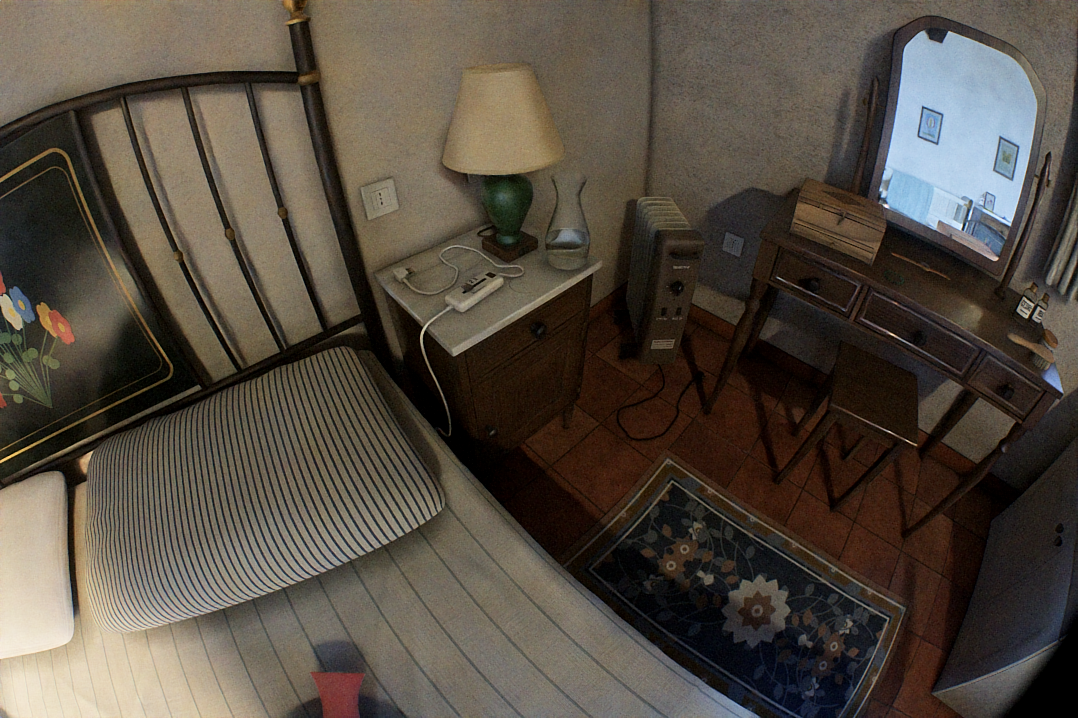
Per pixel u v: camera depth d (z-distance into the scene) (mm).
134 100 502
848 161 888
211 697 237
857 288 675
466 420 884
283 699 268
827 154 944
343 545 429
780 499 888
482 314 798
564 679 311
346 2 676
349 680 292
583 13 1057
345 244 833
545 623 388
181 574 332
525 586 441
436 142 947
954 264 598
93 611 241
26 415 438
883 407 644
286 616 389
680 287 1155
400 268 945
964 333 423
